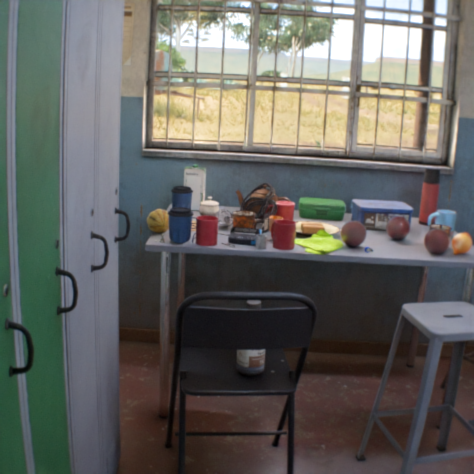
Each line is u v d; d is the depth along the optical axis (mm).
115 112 1824
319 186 3053
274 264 3160
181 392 1941
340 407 2707
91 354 1691
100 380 1819
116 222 1949
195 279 3198
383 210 2676
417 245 2491
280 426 2269
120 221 3138
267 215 2562
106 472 1937
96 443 1782
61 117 1290
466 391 2861
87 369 1650
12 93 997
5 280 1026
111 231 1881
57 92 1246
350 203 3067
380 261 2299
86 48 1438
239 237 2376
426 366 1903
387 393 2841
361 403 2746
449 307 2095
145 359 3090
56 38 1202
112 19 1677
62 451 1411
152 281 3210
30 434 1174
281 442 2422
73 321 1488
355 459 2313
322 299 3196
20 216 1085
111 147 1805
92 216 1616
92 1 1446
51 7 1147
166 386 2522
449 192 3031
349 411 2674
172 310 3245
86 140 1514
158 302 3237
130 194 3102
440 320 1975
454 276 3137
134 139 3033
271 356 2134
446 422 2337
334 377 2990
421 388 1915
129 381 2856
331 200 2917
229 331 1768
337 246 2369
